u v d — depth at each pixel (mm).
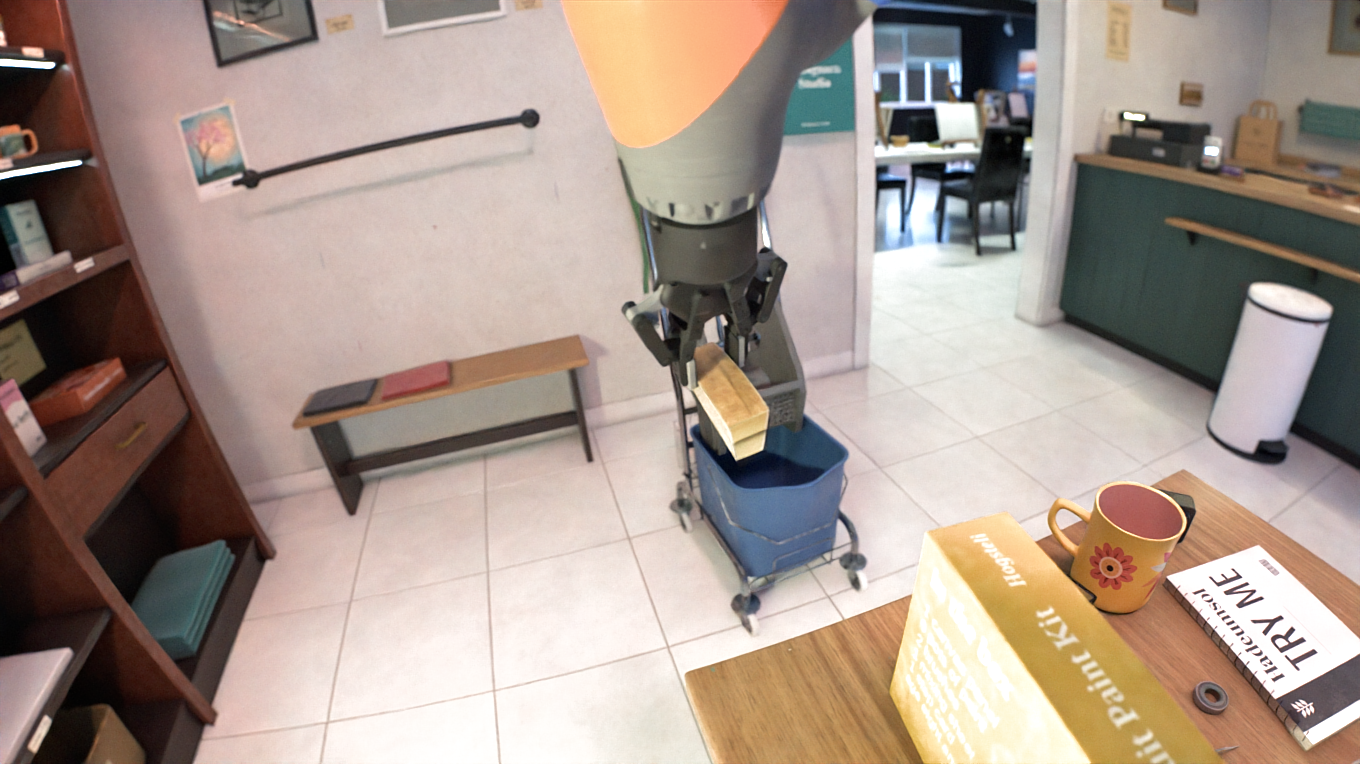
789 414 1458
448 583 1659
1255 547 469
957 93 9621
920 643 375
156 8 1306
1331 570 425
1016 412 2140
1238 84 2551
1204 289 1978
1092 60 2243
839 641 497
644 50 251
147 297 1338
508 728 1215
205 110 1496
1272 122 2411
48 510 862
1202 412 1945
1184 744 196
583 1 249
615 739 1176
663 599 1539
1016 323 2900
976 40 9163
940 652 346
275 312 1845
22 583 898
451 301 2015
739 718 441
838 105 2002
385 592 1637
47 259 1032
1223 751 312
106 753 857
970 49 9217
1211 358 2009
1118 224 2336
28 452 919
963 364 2546
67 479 945
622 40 252
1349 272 1314
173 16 1336
